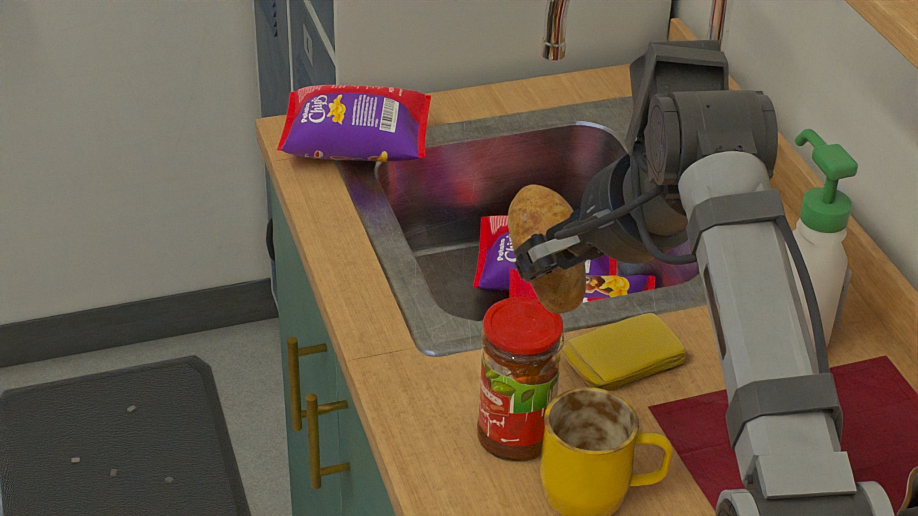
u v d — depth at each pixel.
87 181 2.584
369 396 1.432
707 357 1.483
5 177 2.531
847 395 1.441
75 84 2.464
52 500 2.502
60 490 2.521
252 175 2.680
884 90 1.501
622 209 0.970
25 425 2.642
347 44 1.819
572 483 1.275
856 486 0.782
